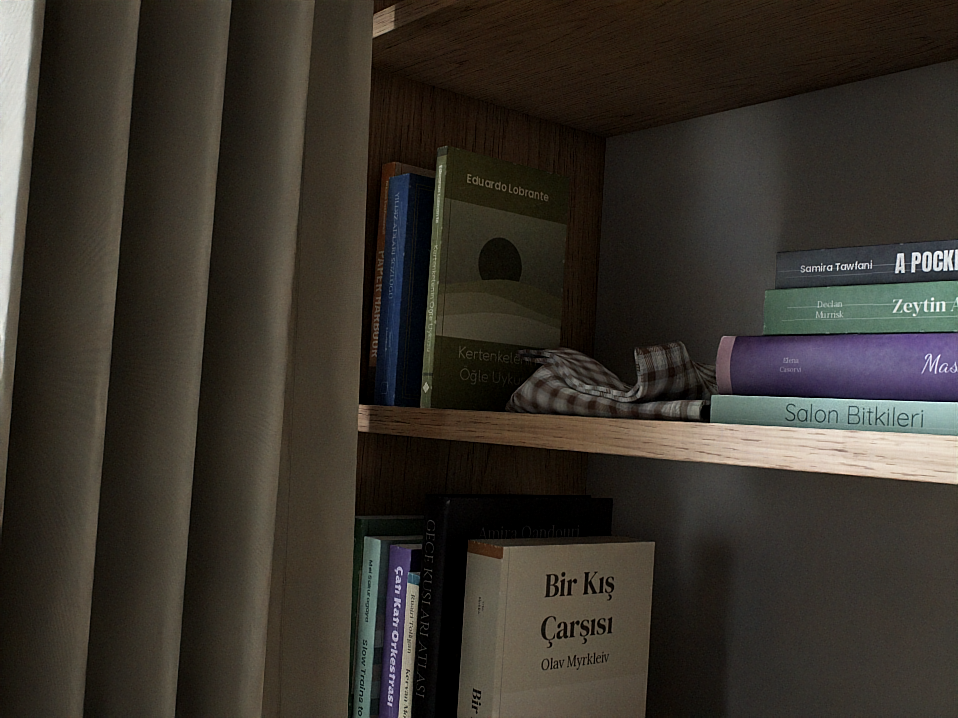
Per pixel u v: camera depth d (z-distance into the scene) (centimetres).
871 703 71.8
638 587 72.0
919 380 47.5
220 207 61.4
